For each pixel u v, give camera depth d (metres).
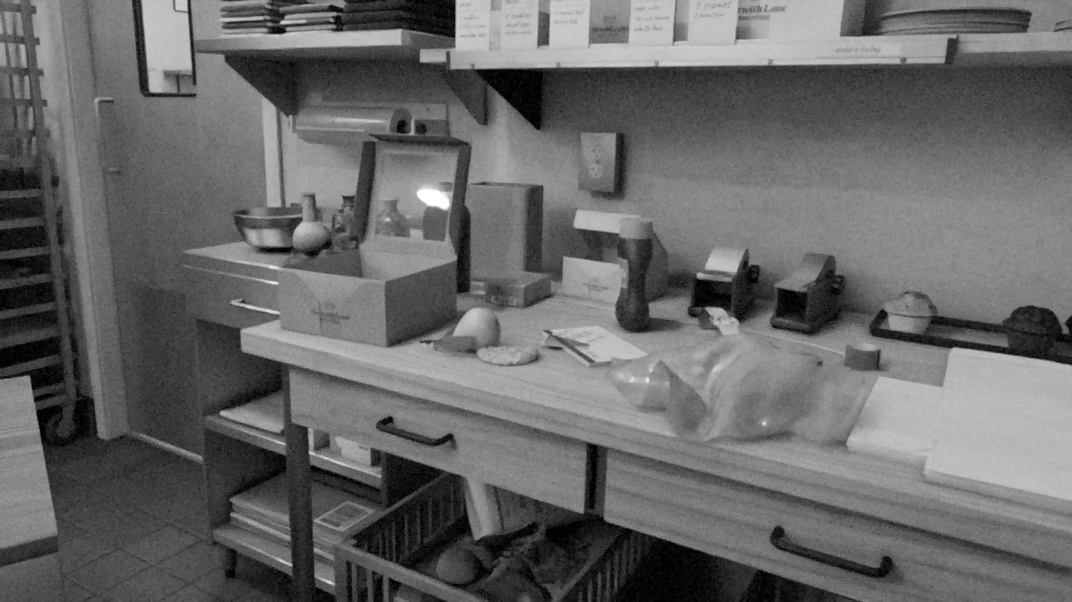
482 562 1.439
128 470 2.655
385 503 1.655
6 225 2.582
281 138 2.134
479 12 1.373
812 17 1.129
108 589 2.000
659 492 0.908
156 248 2.638
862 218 1.398
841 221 1.418
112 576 2.054
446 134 1.836
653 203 1.602
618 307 1.246
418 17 1.563
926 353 1.165
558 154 1.696
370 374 1.065
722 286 1.391
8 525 0.836
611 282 1.418
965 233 1.318
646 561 1.476
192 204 2.493
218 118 2.351
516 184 1.608
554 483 0.985
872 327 1.246
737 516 0.862
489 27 1.368
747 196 1.498
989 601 0.742
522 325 1.262
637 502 0.926
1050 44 0.969
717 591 1.689
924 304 1.219
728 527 0.870
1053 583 0.711
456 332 1.106
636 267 1.202
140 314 2.756
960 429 0.834
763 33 1.166
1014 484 0.708
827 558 0.781
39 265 2.860
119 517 2.349
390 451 1.129
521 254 1.534
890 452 0.783
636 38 1.231
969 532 0.703
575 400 0.932
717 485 0.868
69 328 2.810
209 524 2.015
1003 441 0.805
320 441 1.777
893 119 1.343
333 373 1.103
